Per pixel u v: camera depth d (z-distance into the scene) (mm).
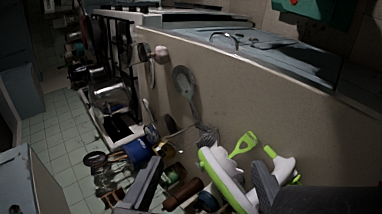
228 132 426
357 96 318
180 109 547
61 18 1415
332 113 233
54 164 722
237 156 432
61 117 1030
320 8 637
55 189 521
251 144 368
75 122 1009
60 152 793
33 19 1285
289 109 289
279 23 1018
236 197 261
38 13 1295
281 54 554
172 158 697
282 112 302
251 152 392
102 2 1306
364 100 305
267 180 132
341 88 343
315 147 272
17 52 1133
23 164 378
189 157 618
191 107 492
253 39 524
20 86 851
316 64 520
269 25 1073
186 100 507
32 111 976
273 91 302
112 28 823
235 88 364
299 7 705
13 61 1135
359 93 336
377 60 665
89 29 984
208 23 833
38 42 1433
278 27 1033
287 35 1011
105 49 921
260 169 149
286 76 276
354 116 208
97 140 911
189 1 1492
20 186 321
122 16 693
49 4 992
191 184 596
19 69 958
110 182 709
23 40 1123
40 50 1487
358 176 220
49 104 1134
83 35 1202
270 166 363
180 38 434
